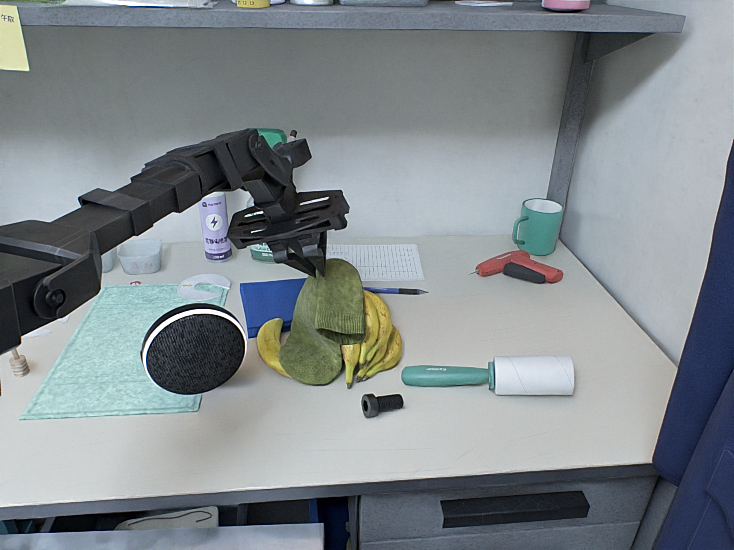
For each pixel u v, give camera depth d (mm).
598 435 715
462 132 1135
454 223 1233
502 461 675
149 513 1351
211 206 1041
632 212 980
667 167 880
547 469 668
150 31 990
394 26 755
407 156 1148
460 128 1131
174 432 705
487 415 743
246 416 733
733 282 471
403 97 1089
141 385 777
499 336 901
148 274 1055
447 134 1134
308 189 1161
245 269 1079
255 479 644
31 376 794
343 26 749
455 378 771
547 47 1071
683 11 831
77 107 1039
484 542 815
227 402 755
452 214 1222
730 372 508
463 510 747
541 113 1132
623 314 965
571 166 1144
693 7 809
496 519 751
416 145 1139
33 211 1126
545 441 704
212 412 738
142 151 1090
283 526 677
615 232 1037
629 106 979
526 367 748
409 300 992
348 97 1079
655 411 756
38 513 618
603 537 838
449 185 1188
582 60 1043
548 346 880
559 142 1132
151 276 1048
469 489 755
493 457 680
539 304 988
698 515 517
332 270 762
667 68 872
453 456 680
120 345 856
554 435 714
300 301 798
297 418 731
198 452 678
